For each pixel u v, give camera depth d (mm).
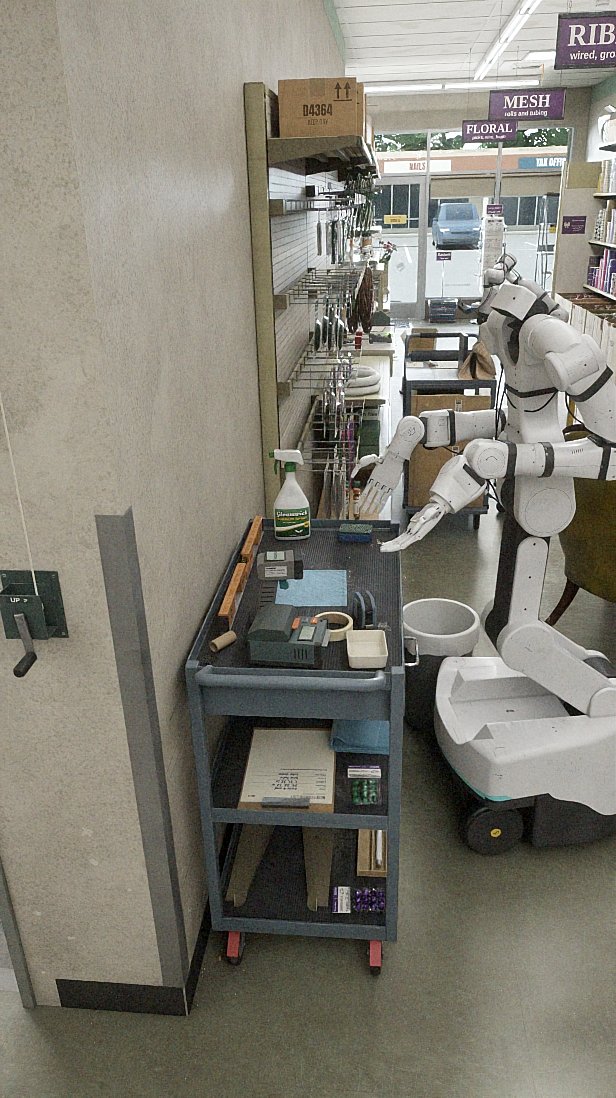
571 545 3253
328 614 1829
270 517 2975
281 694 1679
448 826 2427
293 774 1914
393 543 1829
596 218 8727
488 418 2200
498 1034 1820
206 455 1987
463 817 2281
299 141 2461
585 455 1822
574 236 8944
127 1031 1850
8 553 1411
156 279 1537
